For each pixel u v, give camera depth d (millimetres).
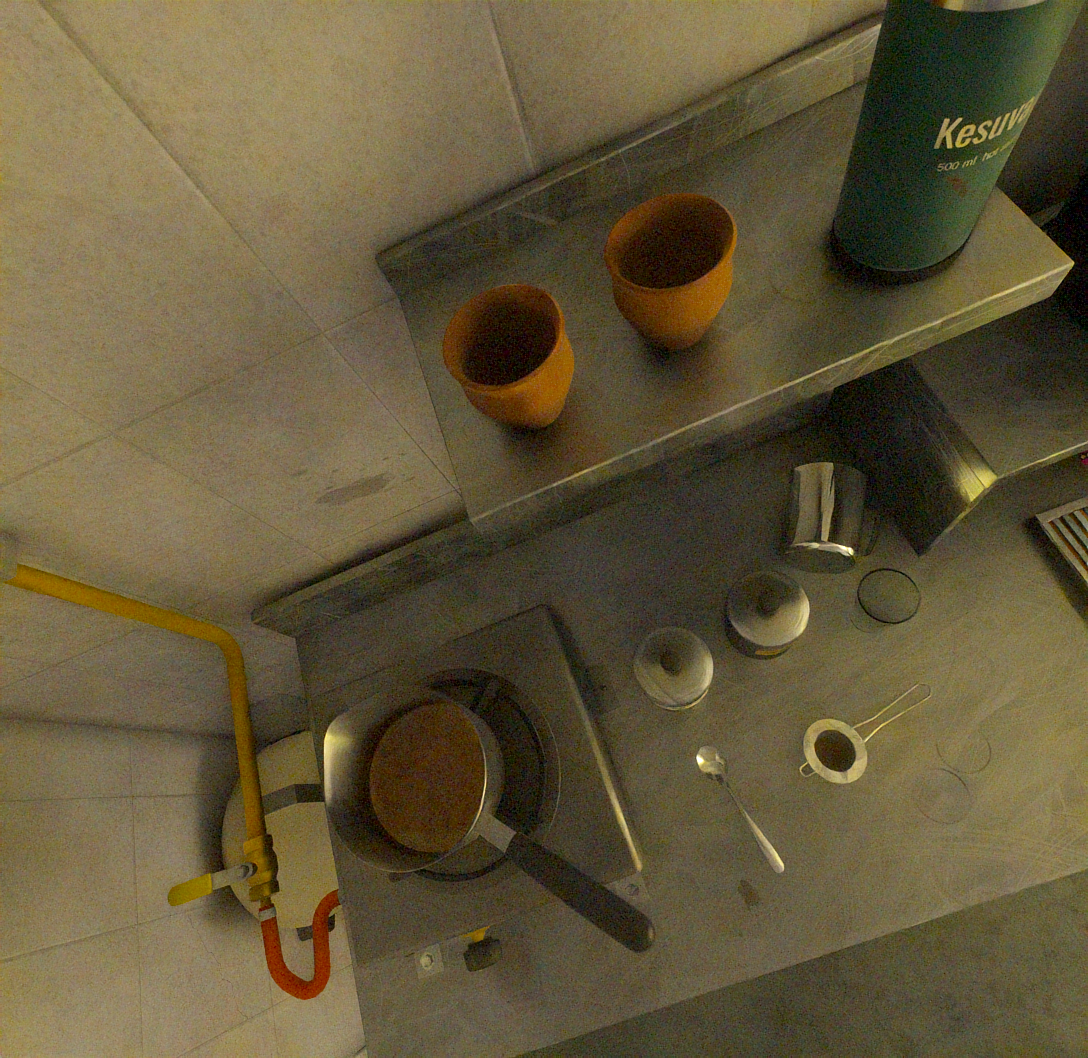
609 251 349
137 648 862
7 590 655
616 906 462
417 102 371
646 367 399
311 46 331
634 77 399
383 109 368
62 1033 832
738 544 802
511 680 705
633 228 360
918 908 627
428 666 736
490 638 729
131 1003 933
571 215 458
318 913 698
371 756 648
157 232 388
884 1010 1267
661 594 804
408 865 551
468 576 880
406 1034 701
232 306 450
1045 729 653
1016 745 654
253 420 557
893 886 639
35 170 340
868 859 652
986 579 716
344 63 342
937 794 656
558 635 715
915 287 372
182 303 436
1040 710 659
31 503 557
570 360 358
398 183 411
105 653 845
